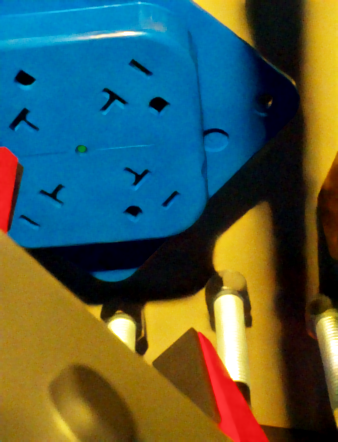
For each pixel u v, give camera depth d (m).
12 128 0.281
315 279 0.381
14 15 0.278
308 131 0.338
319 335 0.373
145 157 0.286
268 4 0.308
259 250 0.372
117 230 0.303
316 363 0.411
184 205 0.297
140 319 0.374
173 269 0.378
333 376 0.350
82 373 0.053
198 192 0.294
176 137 0.282
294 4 0.308
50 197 0.298
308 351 0.407
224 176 0.314
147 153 0.285
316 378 0.417
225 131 0.303
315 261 0.375
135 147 0.284
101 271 0.339
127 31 0.262
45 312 0.061
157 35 0.262
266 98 0.330
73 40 0.263
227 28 0.284
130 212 0.318
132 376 0.065
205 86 0.292
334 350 0.360
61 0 0.275
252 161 0.346
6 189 0.137
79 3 0.275
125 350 0.068
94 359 0.062
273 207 0.359
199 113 0.278
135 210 0.319
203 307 0.391
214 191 0.318
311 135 0.339
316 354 0.408
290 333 0.400
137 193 0.294
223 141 0.307
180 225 0.302
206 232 0.366
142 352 0.407
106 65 0.267
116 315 0.372
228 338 0.345
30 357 0.053
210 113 0.298
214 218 0.362
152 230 0.303
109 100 0.282
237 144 0.306
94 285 0.383
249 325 0.397
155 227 0.303
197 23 0.280
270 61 0.291
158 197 0.295
